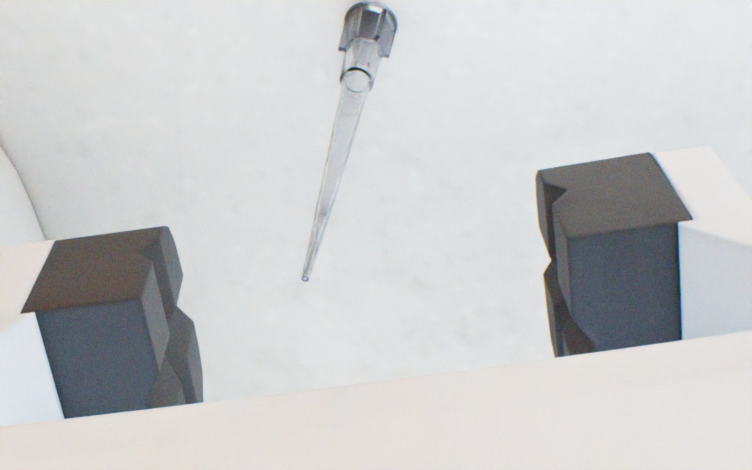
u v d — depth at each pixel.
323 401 0.058
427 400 0.055
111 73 0.186
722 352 0.053
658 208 0.088
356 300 0.203
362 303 0.203
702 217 0.084
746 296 0.080
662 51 0.156
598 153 0.170
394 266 0.196
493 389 0.055
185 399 0.109
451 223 0.187
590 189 0.093
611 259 0.087
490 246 0.188
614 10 0.155
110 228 0.208
